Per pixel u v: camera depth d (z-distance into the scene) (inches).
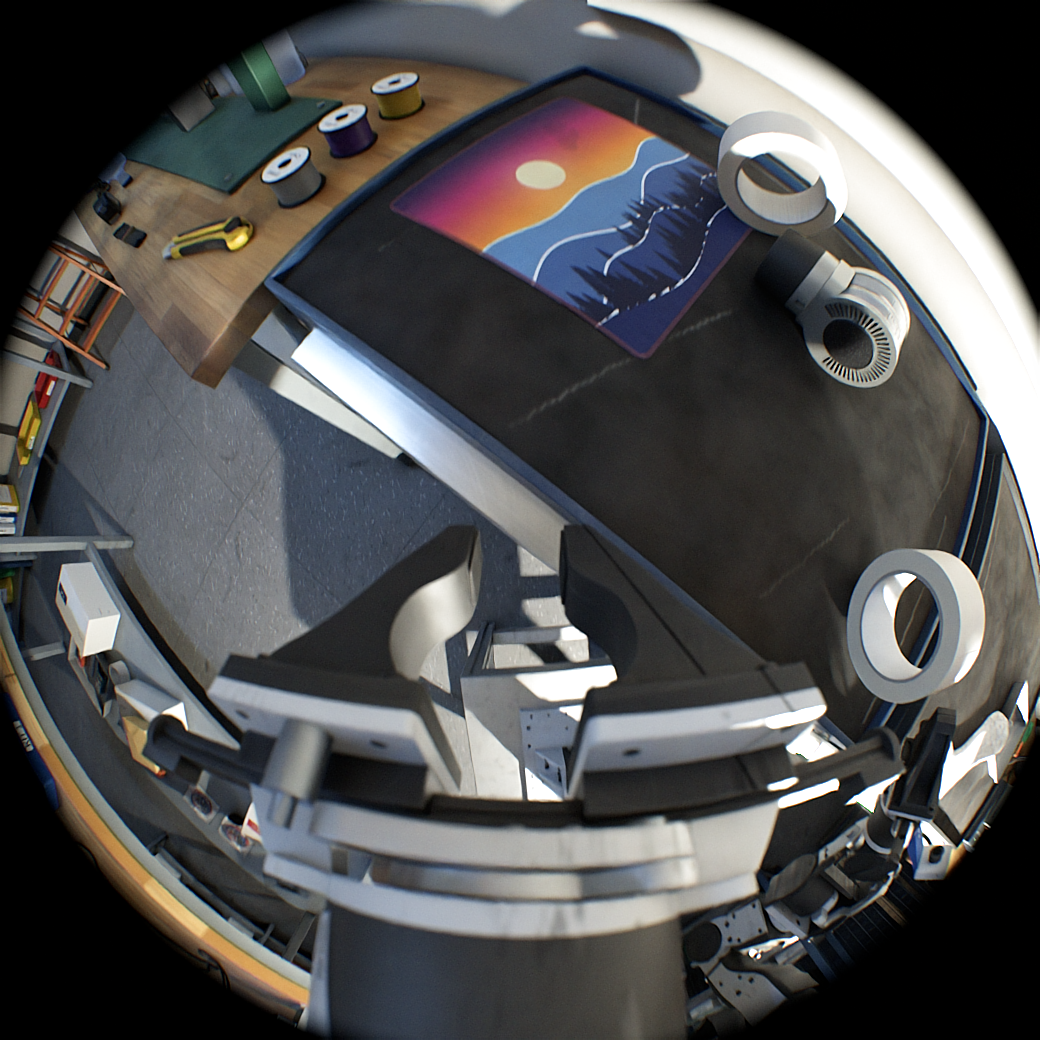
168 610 45.88
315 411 23.28
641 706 2.08
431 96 11.80
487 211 9.29
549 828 2.03
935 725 5.76
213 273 11.50
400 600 3.44
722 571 9.29
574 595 4.03
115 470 45.89
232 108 11.16
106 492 45.78
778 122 5.34
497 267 9.30
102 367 45.96
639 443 9.29
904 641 9.39
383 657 2.83
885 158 5.33
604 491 9.26
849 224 9.68
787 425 9.38
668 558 9.27
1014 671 9.61
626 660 3.35
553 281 9.28
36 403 37.20
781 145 5.70
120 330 46.13
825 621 9.33
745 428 9.35
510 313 9.29
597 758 2.06
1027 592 9.68
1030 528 9.68
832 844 8.56
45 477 45.20
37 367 28.68
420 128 11.75
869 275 6.65
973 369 9.10
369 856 35.13
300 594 46.41
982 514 9.95
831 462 9.40
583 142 9.40
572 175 9.36
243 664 2.22
